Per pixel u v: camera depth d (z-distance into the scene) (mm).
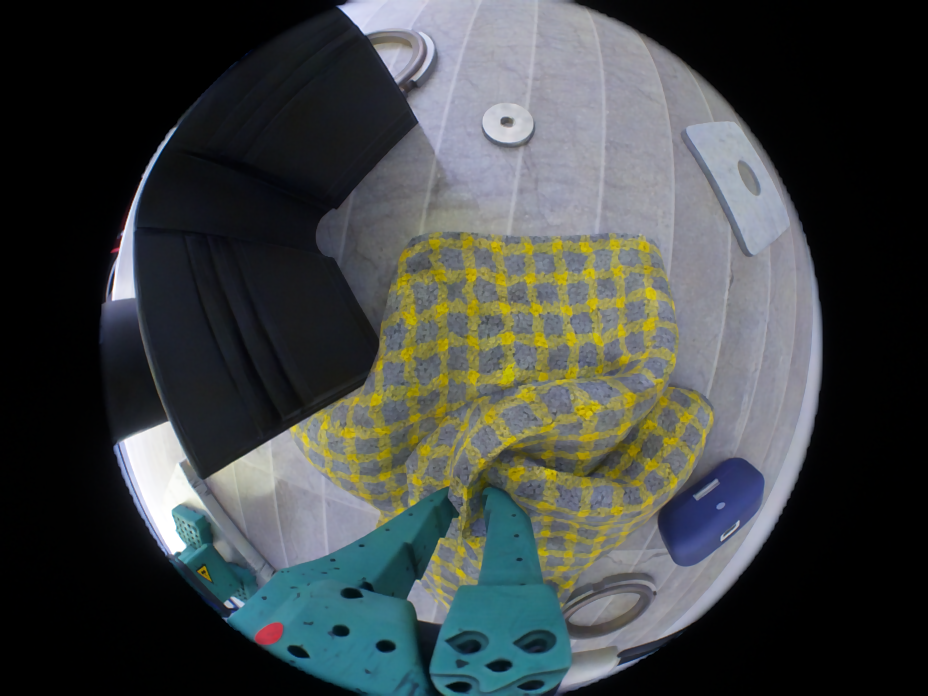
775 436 126
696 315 129
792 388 120
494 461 100
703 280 126
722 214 119
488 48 123
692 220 123
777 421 125
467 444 104
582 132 125
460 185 137
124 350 84
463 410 117
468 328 121
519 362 118
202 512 174
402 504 135
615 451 119
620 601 153
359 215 145
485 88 128
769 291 119
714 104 103
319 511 170
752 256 119
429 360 114
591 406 92
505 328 122
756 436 129
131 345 91
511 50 122
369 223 145
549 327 124
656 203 125
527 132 125
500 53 123
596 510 95
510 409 98
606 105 121
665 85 111
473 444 100
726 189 111
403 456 127
